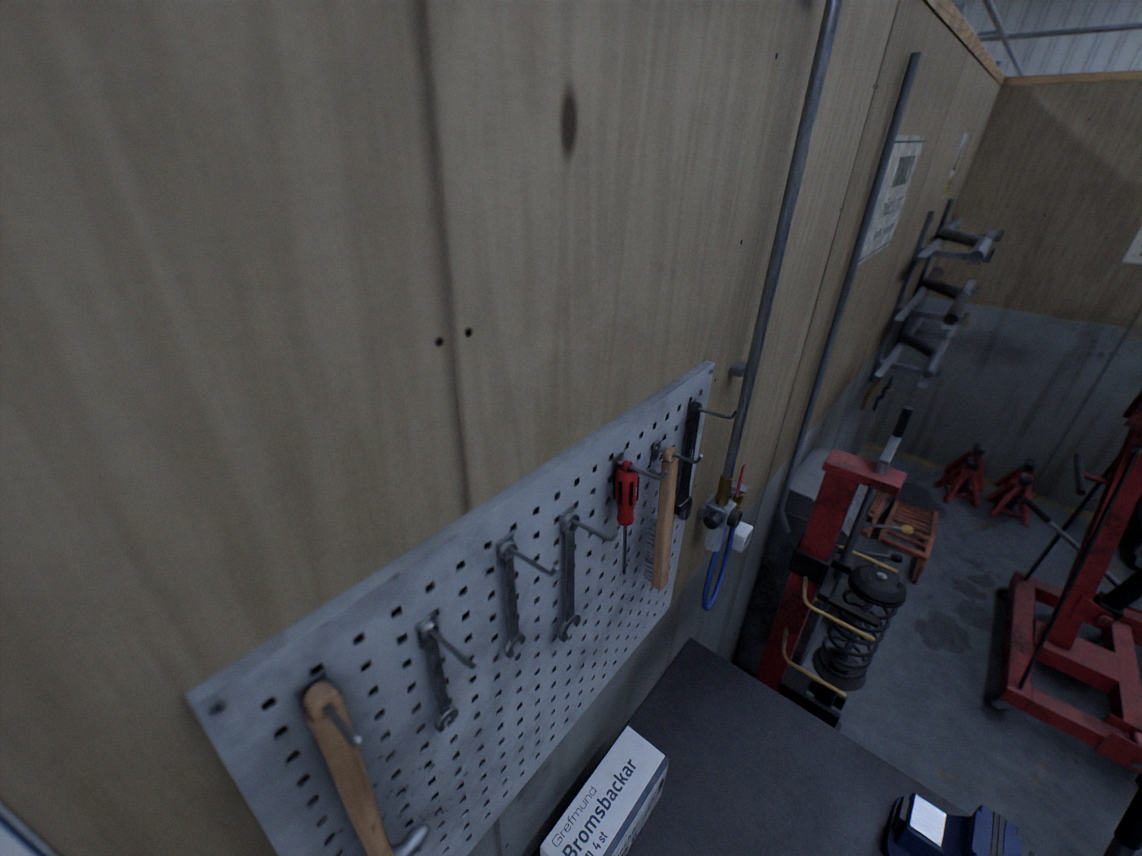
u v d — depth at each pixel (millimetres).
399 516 444
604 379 634
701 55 560
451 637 537
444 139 356
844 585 2582
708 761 1204
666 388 770
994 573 2913
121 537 286
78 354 246
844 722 2164
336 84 293
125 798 339
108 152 231
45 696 284
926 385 2473
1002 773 1993
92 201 232
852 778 1174
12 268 220
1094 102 2762
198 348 284
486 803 753
